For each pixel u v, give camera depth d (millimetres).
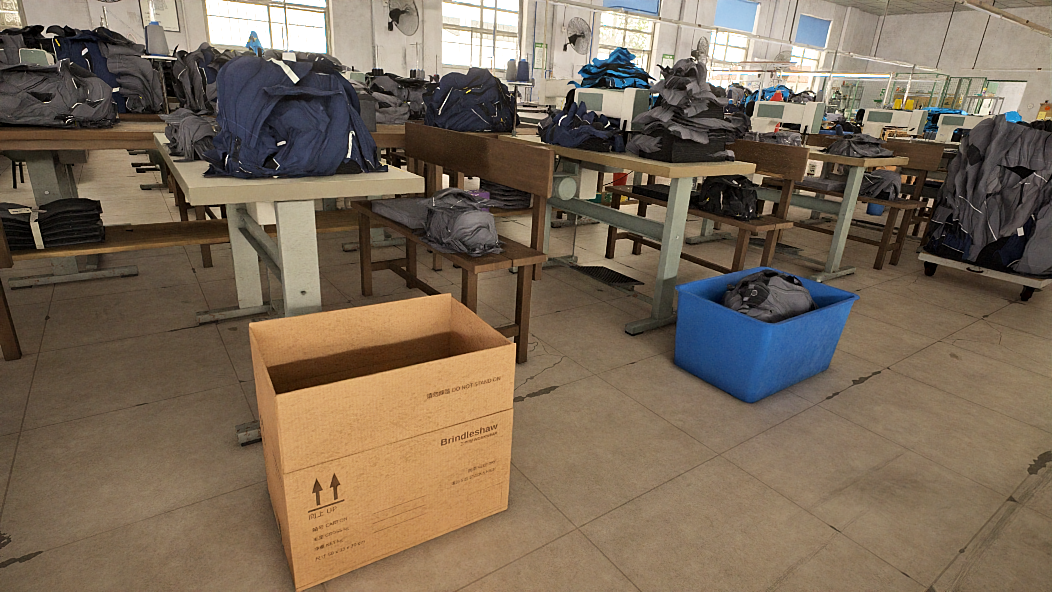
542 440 1661
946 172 5832
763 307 1955
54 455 1466
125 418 1637
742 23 14896
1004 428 1888
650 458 1611
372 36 9467
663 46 13405
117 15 7401
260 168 1306
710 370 2038
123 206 4036
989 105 17568
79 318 2249
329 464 1066
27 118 1970
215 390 1809
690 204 2957
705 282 2192
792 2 15728
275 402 978
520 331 2062
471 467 1270
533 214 1966
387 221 2264
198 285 2668
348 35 9242
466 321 1425
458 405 1191
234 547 1220
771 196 3657
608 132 2360
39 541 1203
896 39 18311
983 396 2096
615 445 1660
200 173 1349
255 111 1281
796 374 2064
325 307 2511
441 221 1991
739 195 2734
